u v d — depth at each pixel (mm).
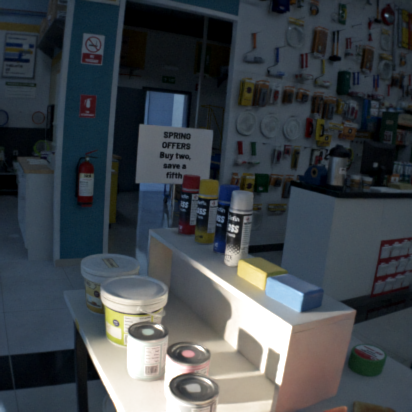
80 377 1476
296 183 3472
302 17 4585
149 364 961
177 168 1548
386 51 5371
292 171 4948
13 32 6860
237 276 1088
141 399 894
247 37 4301
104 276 1249
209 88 8985
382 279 3580
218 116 9230
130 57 8024
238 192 1137
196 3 3951
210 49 8790
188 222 1438
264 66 4474
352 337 1276
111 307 1085
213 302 1278
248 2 4218
